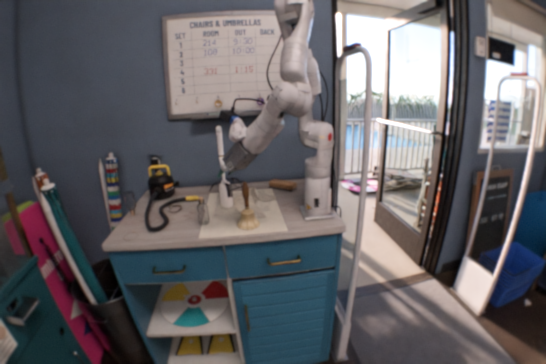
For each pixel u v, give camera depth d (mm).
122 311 1045
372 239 2443
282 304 983
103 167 1220
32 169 1143
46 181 769
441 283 1748
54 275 1036
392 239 2388
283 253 907
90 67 1066
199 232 873
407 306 1573
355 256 1027
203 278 890
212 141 1286
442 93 1564
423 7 1517
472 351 1139
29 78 1006
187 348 1226
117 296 1372
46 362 616
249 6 1111
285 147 1355
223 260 879
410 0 2984
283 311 994
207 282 1311
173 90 1168
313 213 951
